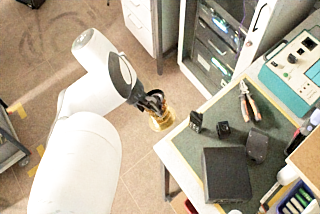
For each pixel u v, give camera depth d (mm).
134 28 2052
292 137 1028
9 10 2582
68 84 2185
